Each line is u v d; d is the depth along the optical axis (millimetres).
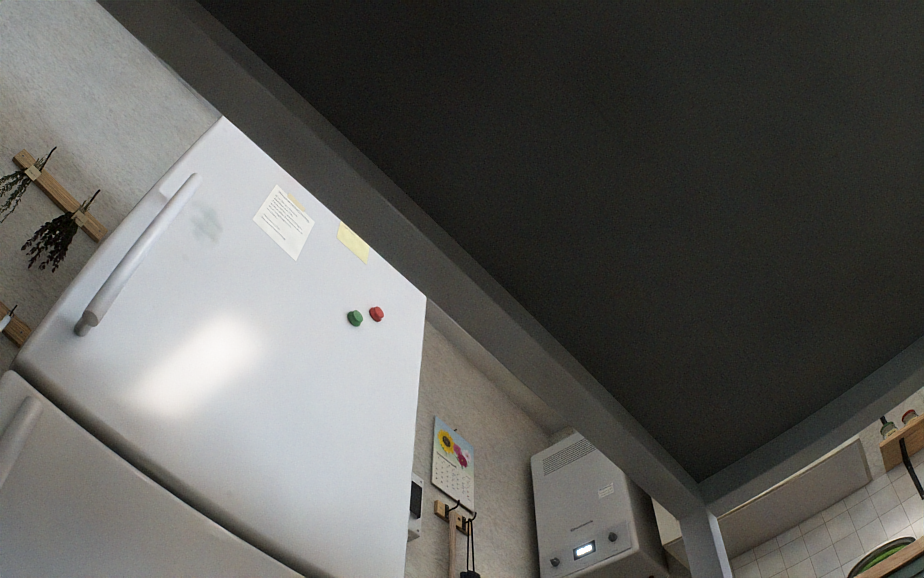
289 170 541
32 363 539
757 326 690
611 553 2164
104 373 616
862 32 473
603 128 559
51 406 536
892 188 571
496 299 630
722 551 781
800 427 782
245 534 673
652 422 785
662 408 770
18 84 1456
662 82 528
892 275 640
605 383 744
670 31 499
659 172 582
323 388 934
